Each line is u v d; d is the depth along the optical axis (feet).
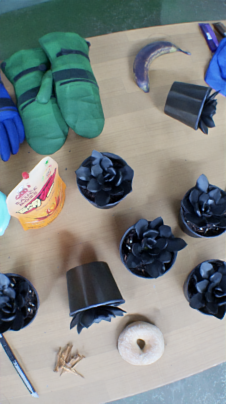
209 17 5.740
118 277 2.032
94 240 2.083
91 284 1.743
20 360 1.880
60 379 1.860
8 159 2.079
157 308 1.991
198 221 1.837
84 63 2.134
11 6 5.525
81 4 5.699
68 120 2.057
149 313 1.982
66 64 2.067
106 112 2.306
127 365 1.897
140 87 2.304
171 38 2.509
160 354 1.852
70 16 5.601
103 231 2.099
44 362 1.884
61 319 1.956
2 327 1.664
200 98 2.017
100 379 1.870
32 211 1.774
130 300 1.999
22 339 1.914
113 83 2.370
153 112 2.319
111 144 2.246
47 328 1.939
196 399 4.062
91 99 2.100
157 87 2.374
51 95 2.150
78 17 5.597
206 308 1.799
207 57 2.473
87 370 1.882
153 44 2.354
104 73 2.391
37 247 2.060
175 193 2.175
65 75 2.050
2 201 2.044
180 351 1.926
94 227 2.103
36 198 1.685
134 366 1.897
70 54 2.103
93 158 1.915
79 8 5.666
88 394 1.841
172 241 1.810
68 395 1.835
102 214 2.125
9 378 1.845
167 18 5.665
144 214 2.134
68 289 1.820
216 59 2.422
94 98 2.120
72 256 2.054
